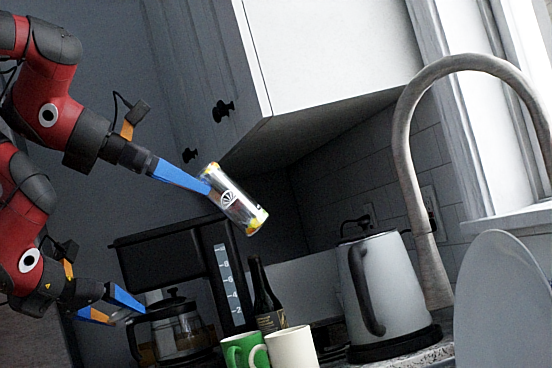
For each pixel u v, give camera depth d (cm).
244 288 197.7
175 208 301.3
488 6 165.9
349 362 171.3
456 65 126.0
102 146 157.4
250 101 175.5
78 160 158.8
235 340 173.2
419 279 209.3
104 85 300.7
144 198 299.9
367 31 173.3
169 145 302.7
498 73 122.9
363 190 233.2
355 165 234.4
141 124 301.7
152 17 286.7
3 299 214.0
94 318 175.3
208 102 221.0
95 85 300.2
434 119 178.2
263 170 296.2
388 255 168.2
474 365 73.8
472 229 168.5
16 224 151.1
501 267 67.7
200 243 197.8
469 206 170.5
